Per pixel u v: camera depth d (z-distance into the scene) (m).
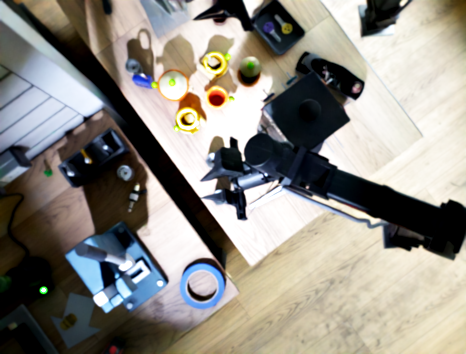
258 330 2.192
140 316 1.340
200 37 1.308
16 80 0.931
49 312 1.338
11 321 1.325
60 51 2.026
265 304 2.197
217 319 2.193
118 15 1.309
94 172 1.311
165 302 1.342
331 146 1.300
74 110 1.260
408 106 2.234
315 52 1.309
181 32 1.308
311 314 2.197
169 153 1.296
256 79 1.264
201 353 2.187
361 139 1.301
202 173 1.295
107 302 1.078
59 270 1.343
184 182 2.214
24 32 0.871
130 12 1.309
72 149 1.355
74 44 2.233
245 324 2.193
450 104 2.236
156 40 1.307
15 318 1.326
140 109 1.300
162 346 1.337
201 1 1.312
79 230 1.347
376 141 1.301
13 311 1.326
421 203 0.852
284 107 1.016
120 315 1.339
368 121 1.303
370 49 2.242
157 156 2.218
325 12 1.313
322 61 1.245
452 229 0.883
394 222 0.864
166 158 2.218
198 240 1.348
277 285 2.200
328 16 1.313
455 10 2.252
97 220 1.348
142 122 2.223
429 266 2.208
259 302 2.197
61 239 1.346
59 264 1.343
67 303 1.339
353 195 0.886
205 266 1.321
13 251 1.344
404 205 0.859
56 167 1.353
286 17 1.308
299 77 1.306
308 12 1.313
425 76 2.240
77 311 1.338
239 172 0.939
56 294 1.340
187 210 2.002
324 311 2.198
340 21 2.246
